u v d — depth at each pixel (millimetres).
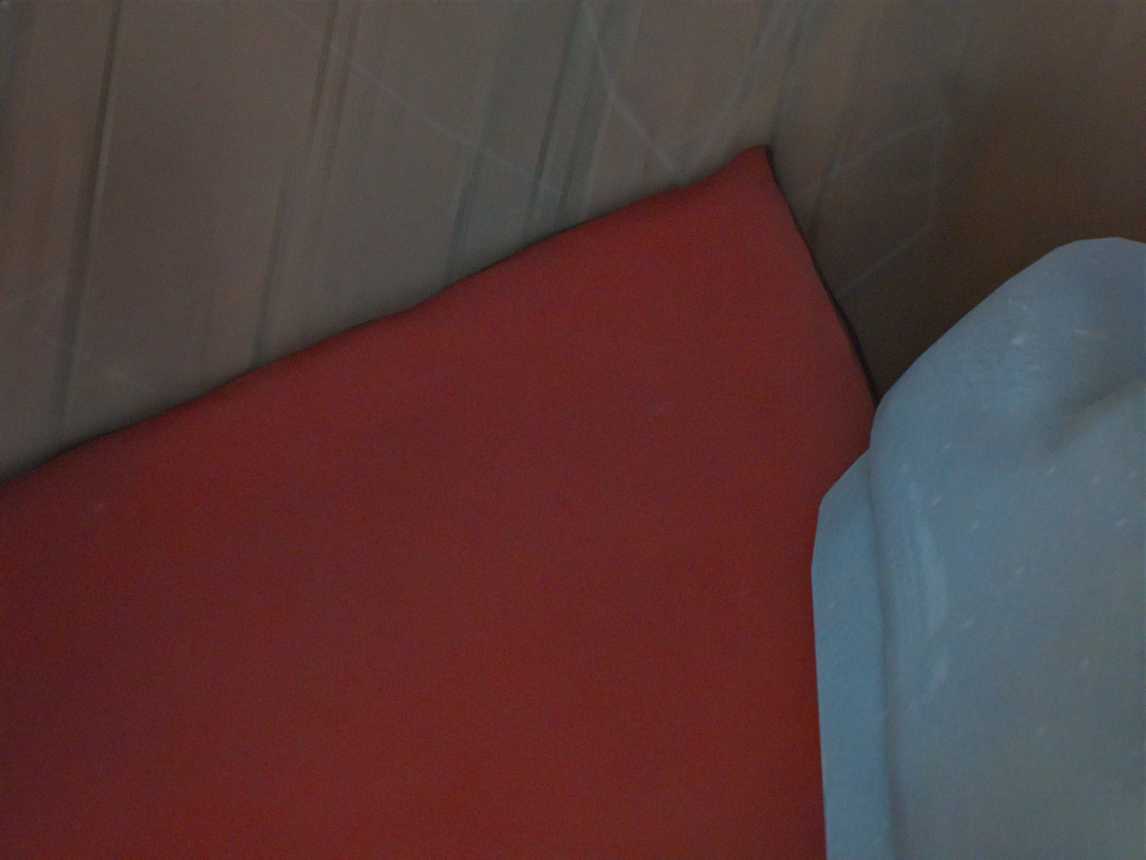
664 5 132
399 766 117
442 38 131
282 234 135
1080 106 138
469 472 126
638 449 124
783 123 136
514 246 137
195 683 124
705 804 110
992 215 140
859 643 94
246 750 120
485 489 125
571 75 133
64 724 125
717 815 109
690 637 116
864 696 91
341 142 133
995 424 95
